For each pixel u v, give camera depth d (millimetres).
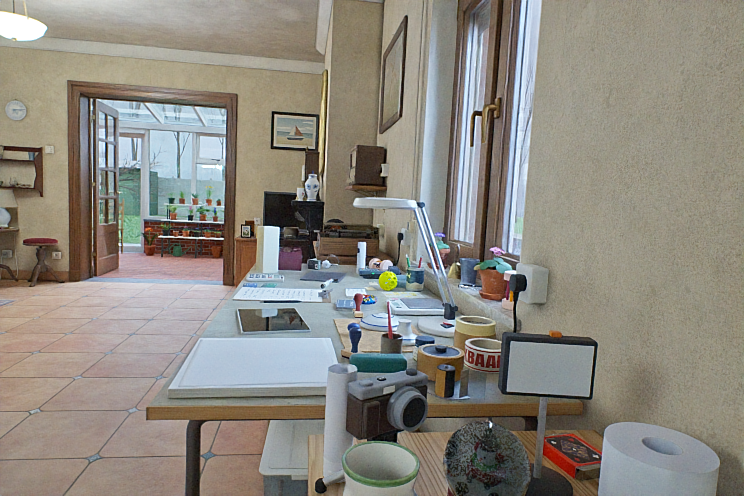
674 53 719
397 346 1039
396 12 3074
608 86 874
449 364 912
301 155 5825
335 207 3727
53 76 5364
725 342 614
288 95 5730
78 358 3095
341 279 2114
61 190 5499
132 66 5464
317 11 4132
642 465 546
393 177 2963
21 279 5535
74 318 4034
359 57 3633
